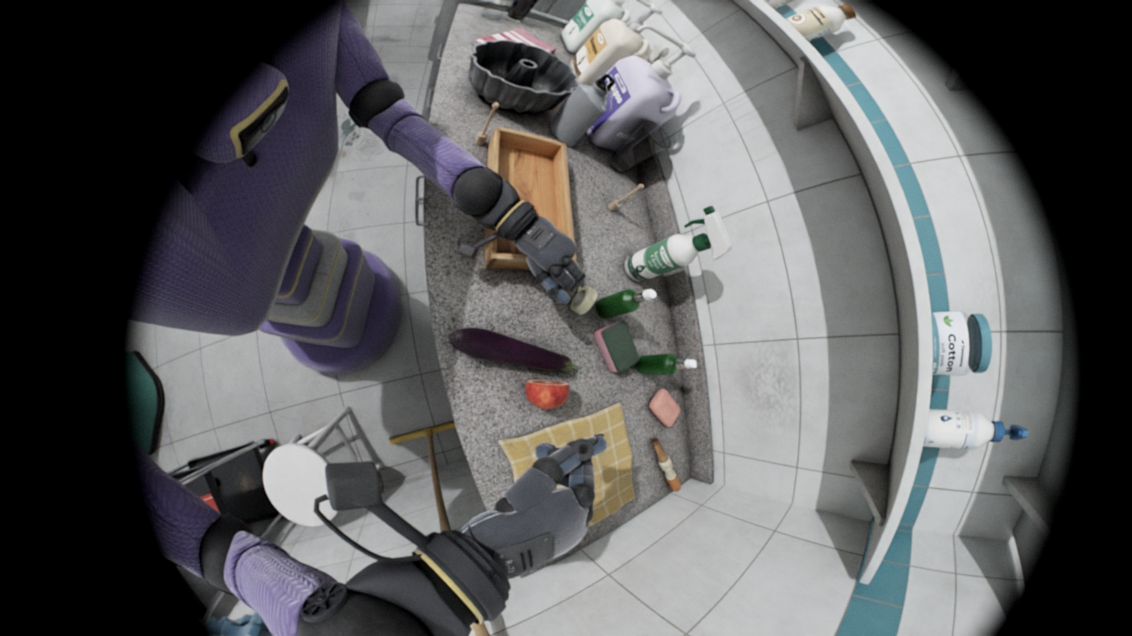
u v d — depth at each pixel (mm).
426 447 1063
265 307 194
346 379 848
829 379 401
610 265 546
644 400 606
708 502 602
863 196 252
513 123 392
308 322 439
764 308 481
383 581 73
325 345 676
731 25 207
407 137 212
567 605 360
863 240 284
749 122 343
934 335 165
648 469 620
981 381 154
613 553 490
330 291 477
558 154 423
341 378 834
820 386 418
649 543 503
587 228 511
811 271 381
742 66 271
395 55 564
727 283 534
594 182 518
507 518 138
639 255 523
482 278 396
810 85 162
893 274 255
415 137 215
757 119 327
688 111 430
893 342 287
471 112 335
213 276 75
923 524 232
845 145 230
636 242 591
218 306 96
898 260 196
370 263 759
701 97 386
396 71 634
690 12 233
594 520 522
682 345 654
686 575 391
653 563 441
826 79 113
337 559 407
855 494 368
